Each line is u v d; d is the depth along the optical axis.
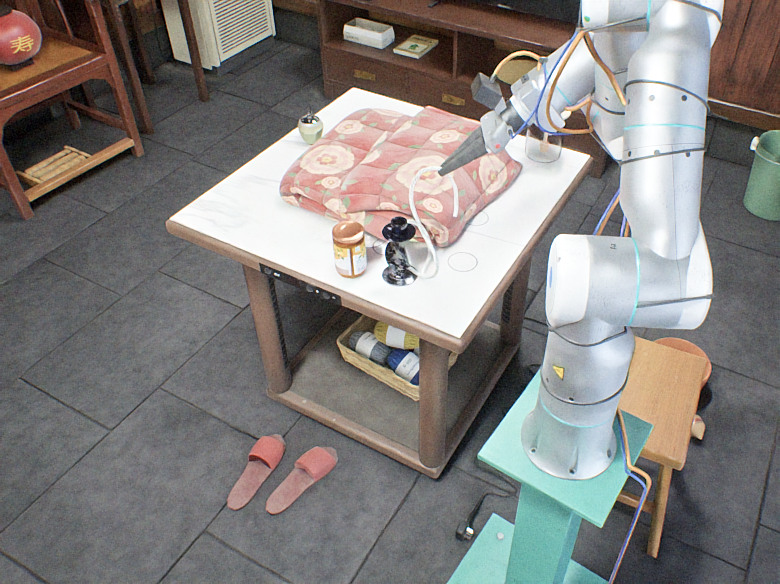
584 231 2.864
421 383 1.723
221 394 2.197
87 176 3.081
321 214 1.668
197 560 1.795
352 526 1.875
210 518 1.883
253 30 3.927
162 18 3.790
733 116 3.136
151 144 3.291
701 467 2.037
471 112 3.280
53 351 2.321
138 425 2.102
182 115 3.500
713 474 2.020
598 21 0.956
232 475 1.982
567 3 2.911
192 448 2.046
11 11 2.646
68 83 2.783
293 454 2.039
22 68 2.758
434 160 1.661
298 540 1.842
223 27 3.718
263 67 3.922
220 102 3.609
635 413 1.660
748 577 1.795
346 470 2.003
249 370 2.273
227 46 3.789
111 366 2.273
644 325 0.929
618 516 1.914
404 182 1.587
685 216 0.899
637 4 0.925
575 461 1.122
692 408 1.675
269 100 3.637
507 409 2.179
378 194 1.560
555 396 1.046
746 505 1.948
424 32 3.615
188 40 3.393
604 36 1.023
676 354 1.805
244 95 3.671
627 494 1.772
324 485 1.965
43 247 2.712
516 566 1.436
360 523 1.882
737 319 2.500
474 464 2.028
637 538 1.867
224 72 3.848
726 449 2.085
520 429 1.203
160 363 2.287
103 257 2.676
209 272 2.625
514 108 1.308
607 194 3.066
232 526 1.867
